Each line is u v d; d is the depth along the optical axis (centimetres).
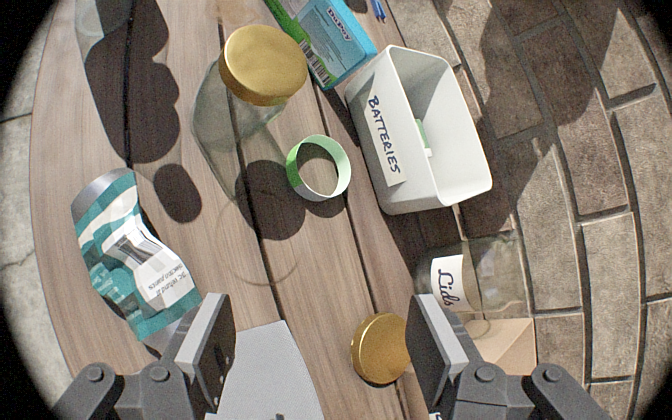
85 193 14.8
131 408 5.2
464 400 5.9
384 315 31.6
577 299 33.4
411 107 42.0
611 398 27.9
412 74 38.4
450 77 37.0
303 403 25.5
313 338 27.9
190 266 22.9
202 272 23.4
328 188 32.4
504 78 36.6
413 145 29.8
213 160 25.8
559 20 28.5
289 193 29.7
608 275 29.6
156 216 22.0
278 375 24.9
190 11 26.1
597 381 30.5
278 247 27.9
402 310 35.0
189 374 6.8
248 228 26.6
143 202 21.5
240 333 24.0
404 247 37.1
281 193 29.2
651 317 24.3
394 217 37.1
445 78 37.5
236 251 25.5
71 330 15.5
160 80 23.6
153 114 22.9
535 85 33.9
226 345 9.5
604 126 27.8
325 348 28.4
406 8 45.4
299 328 27.4
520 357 35.8
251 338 24.4
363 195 35.0
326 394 27.3
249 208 27.2
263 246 27.4
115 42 20.9
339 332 29.7
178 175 23.6
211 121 26.2
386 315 31.7
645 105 22.6
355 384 29.4
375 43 42.5
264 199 28.0
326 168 32.8
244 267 25.7
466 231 46.4
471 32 38.3
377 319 30.9
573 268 33.7
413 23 45.2
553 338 36.3
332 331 29.3
